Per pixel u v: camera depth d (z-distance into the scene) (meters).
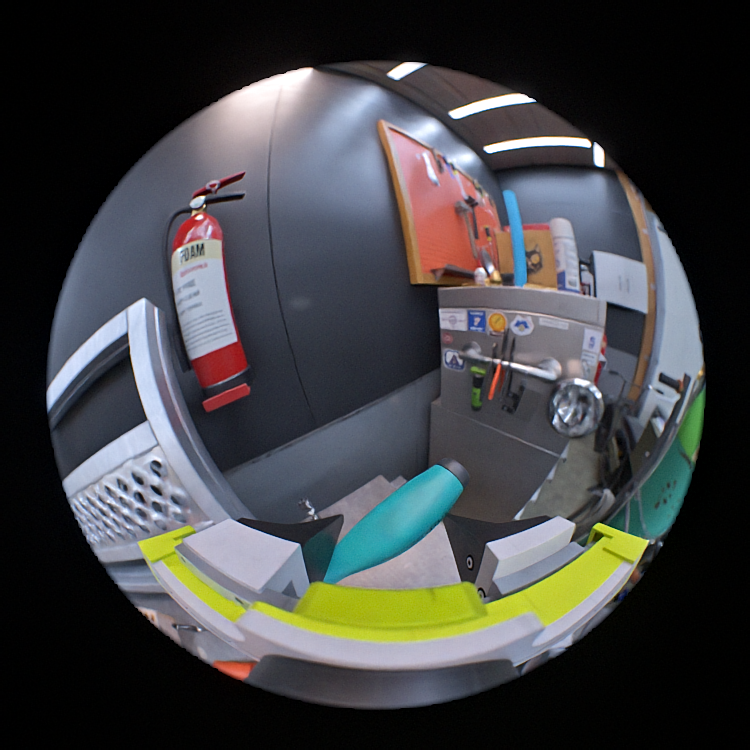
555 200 0.580
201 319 0.193
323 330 0.468
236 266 0.282
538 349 0.348
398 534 0.072
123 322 0.075
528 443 0.440
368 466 0.732
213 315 0.208
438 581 0.204
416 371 0.747
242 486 0.416
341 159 0.277
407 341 0.669
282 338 0.408
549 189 0.534
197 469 0.164
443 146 0.422
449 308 0.525
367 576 0.236
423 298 0.661
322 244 0.384
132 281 0.107
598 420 0.198
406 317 0.634
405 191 0.417
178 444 0.144
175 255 0.126
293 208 0.297
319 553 0.057
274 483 0.485
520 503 0.493
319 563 0.054
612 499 0.177
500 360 0.400
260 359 0.388
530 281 0.441
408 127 0.270
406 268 0.571
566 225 0.154
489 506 0.640
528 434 0.434
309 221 0.337
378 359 0.610
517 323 0.372
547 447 0.382
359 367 0.573
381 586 0.212
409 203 0.446
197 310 0.184
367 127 0.217
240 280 0.301
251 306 0.338
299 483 0.544
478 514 0.714
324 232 0.373
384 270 0.522
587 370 0.205
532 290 0.303
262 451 0.442
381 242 0.481
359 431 0.646
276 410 0.445
